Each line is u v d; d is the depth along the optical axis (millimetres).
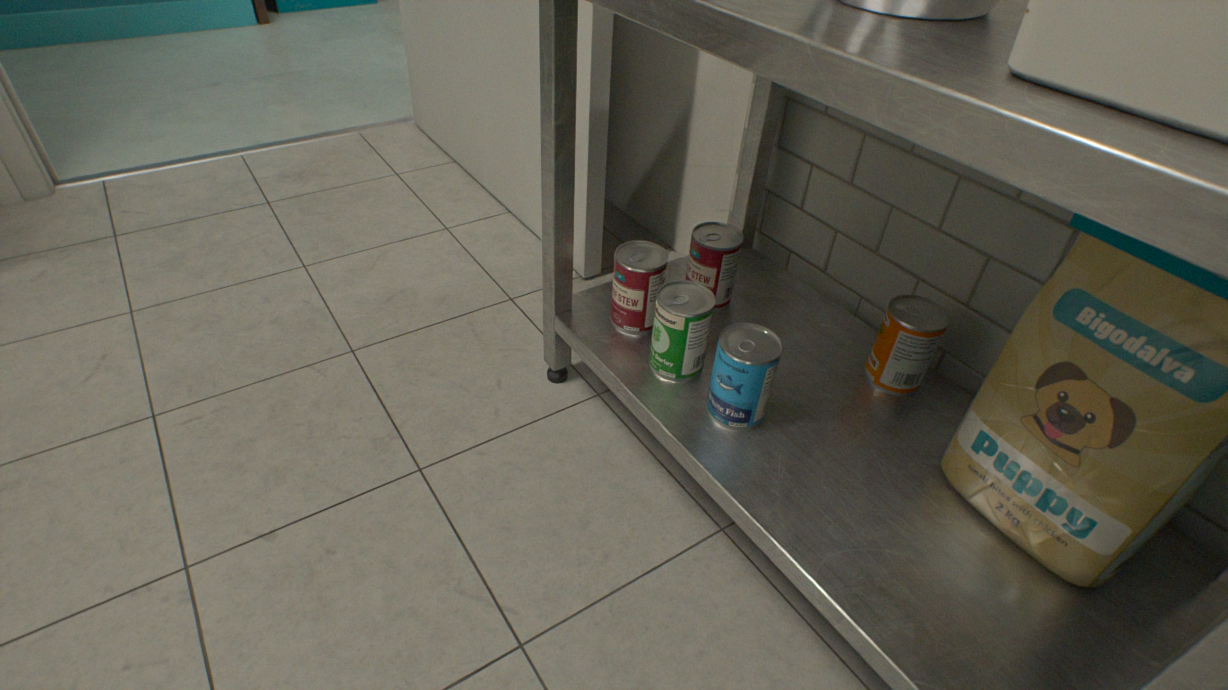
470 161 1620
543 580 830
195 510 887
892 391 901
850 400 892
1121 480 607
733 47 503
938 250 914
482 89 1433
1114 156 323
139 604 785
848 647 779
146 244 1369
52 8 2228
